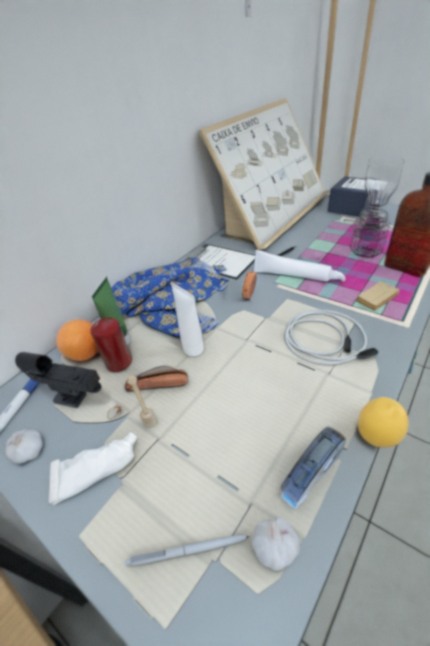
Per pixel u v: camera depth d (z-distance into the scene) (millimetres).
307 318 659
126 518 410
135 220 735
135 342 654
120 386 573
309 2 983
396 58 1474
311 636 880
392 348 582
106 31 545
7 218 523
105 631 928
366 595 934
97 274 701
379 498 1126
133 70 608
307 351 582
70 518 418
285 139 993
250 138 884
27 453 463
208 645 316
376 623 885
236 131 850
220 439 479
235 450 464
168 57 658
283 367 570
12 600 357
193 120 772
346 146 1660
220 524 395
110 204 669
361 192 935
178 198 820
